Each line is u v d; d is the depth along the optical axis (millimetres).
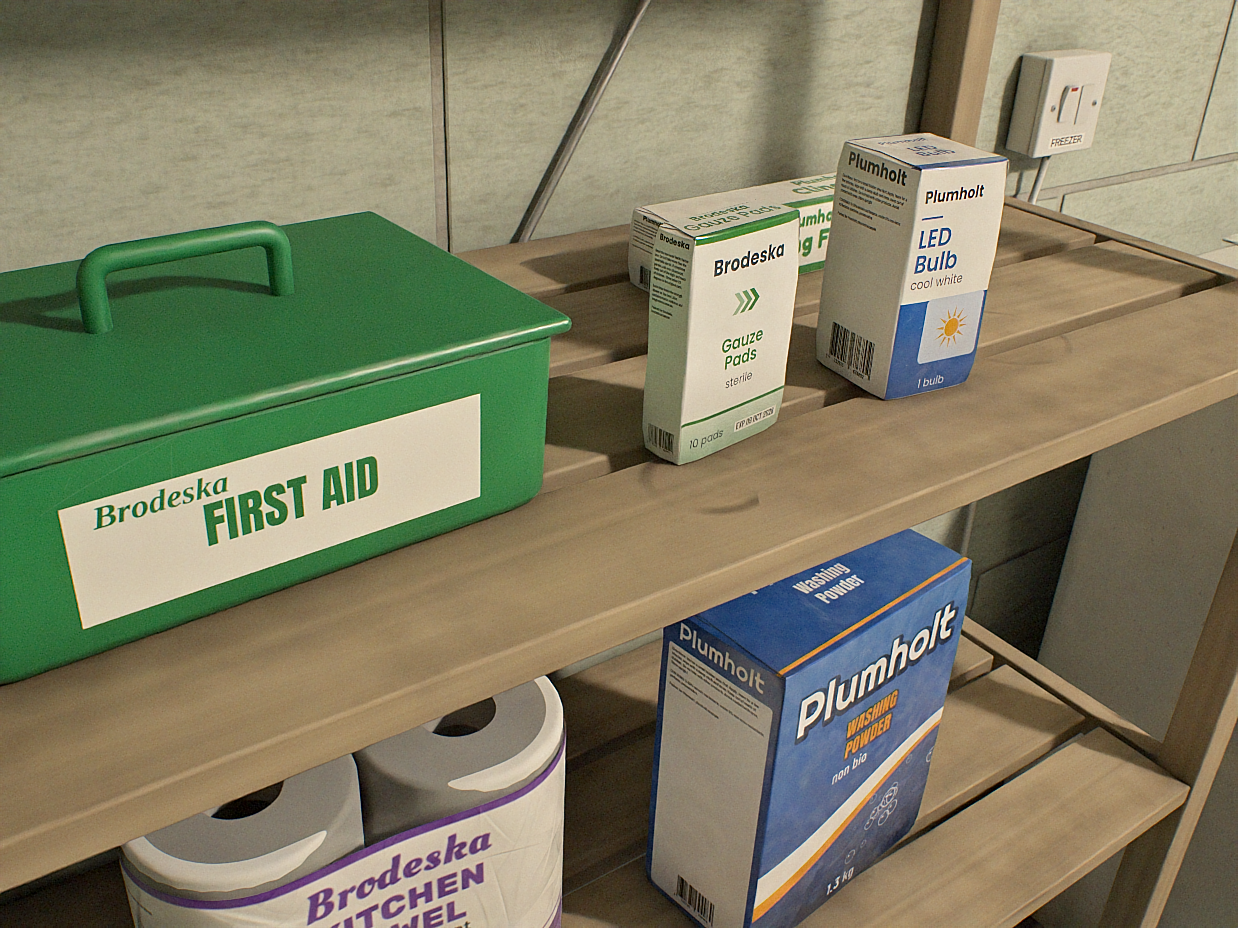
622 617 424
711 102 837
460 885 591
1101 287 754
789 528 475
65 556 359
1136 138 1173
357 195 708
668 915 779
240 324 426
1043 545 1421
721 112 847
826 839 750
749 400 532
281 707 367
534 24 730
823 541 478
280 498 399
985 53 927
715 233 473
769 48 848
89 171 613
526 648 402
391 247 508
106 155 615
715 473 513
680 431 507
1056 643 1294
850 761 730
